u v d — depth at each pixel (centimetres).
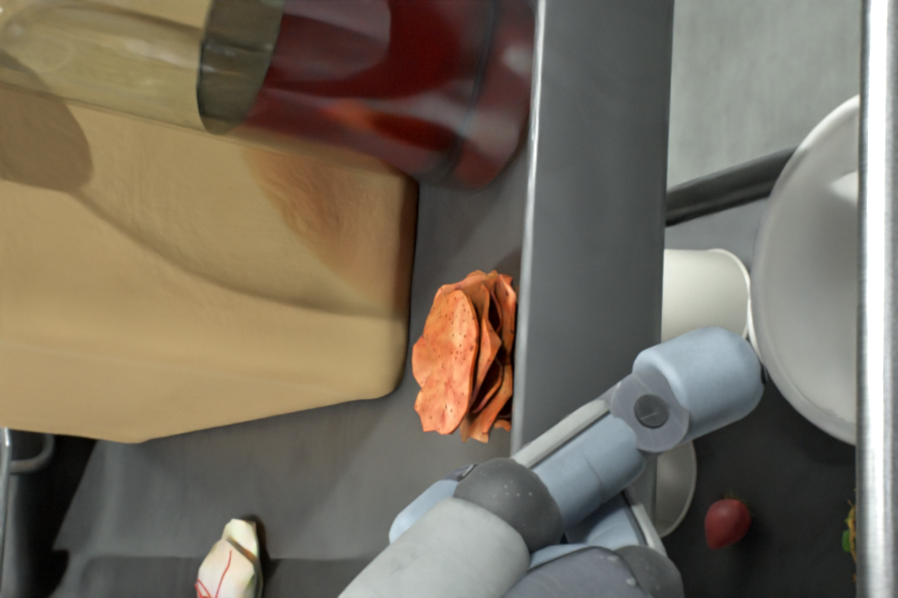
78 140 35.9
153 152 36.9
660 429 23.5
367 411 41.5
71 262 35.4
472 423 33.4
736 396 24.0
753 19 163.1
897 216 29.0
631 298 31.4
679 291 75.1
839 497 69.2
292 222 38.7
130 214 36.4
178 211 37.0
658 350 24.2
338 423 43.0
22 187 35.0
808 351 55.8
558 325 30.2
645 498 30.7
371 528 40.1
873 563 27.6
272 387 41.0
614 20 32.3
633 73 32.4
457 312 33.4
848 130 54.3
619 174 31.7
